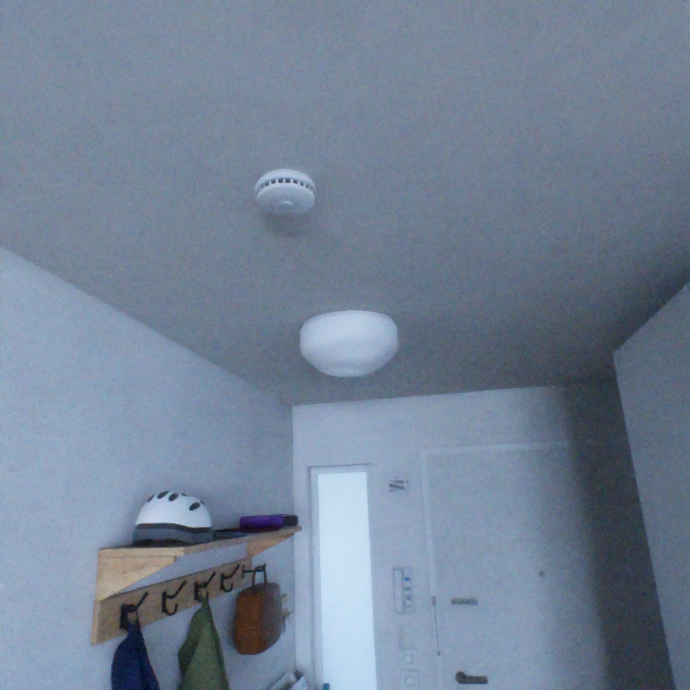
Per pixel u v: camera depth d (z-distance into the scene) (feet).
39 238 3.558
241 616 6.321
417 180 3.080
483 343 6.412
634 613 7.843
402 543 8.898
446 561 8.594
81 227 3.442
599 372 8.216
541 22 2.077
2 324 3.591
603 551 8.147
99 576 4.249
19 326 3.734
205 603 5.574
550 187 3.202
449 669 8.172
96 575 4.262
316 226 3.548
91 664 4.106
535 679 7.891
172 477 5.545
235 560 6.861
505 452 8.846
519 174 3.060
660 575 4.773
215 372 6.820
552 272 4.434
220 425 6.813
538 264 4.269
